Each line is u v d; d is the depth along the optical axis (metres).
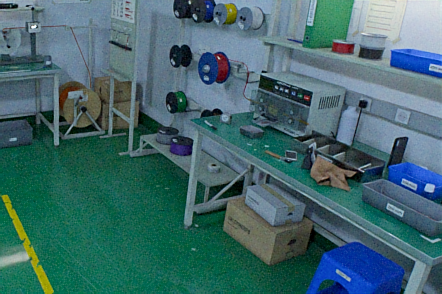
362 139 2.495
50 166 4.009
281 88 2.532
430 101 2.110
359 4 2.400
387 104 2.240
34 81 4.853
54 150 4.345
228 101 3.595
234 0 3.367
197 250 2.845
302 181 2.020
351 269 1.942
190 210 3.013
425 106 2.136
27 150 4.341
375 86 2.379
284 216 2.661
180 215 3.243
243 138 2.517
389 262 1.986
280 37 2.757
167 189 3.615
